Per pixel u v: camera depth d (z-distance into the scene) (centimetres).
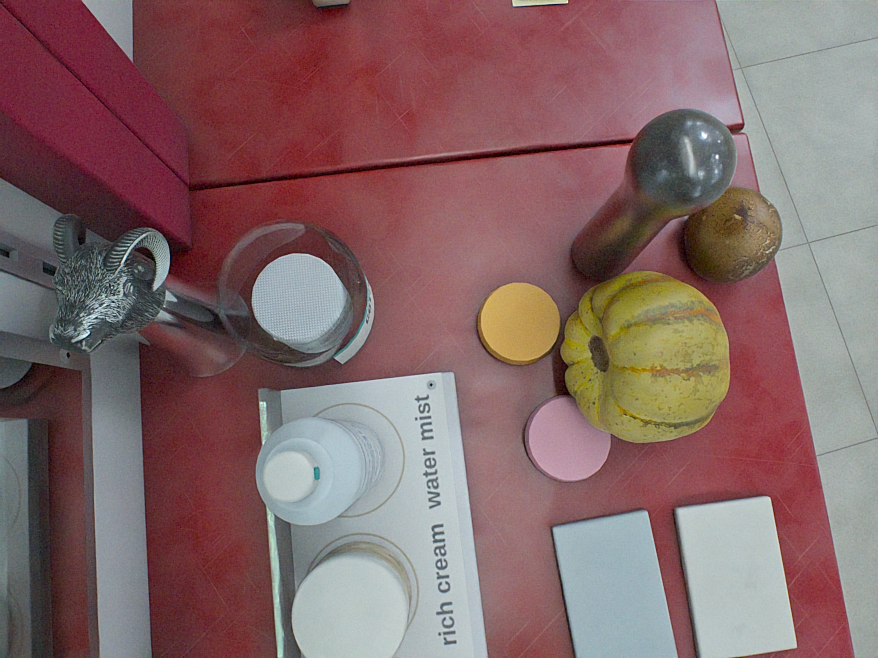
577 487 37.2
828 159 136.9
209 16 42.7
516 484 37.2
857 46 141.9
